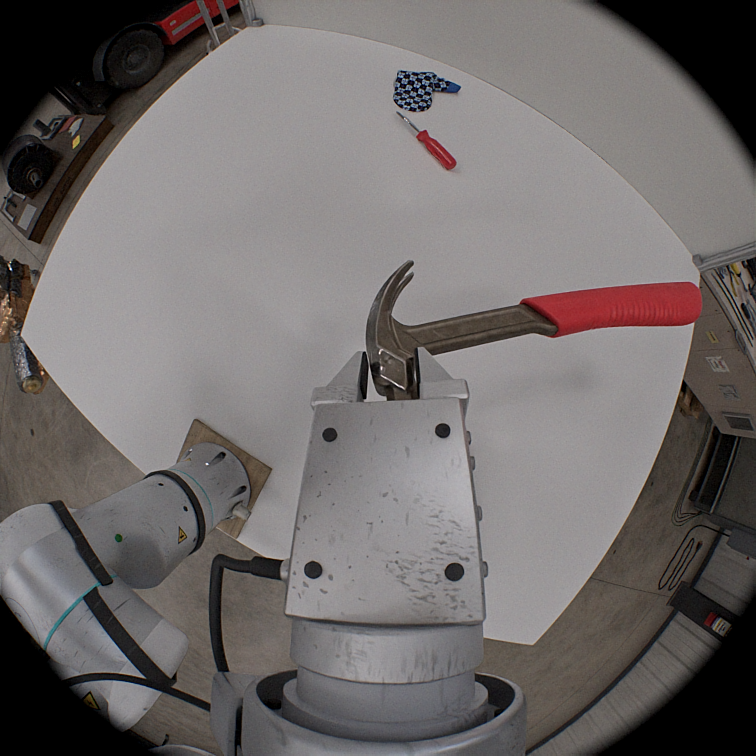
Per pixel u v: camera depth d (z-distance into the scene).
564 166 0.532
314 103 0.504
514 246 0.526
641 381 0.544
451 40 0.432
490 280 0.524
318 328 0.511
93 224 0.481
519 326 0.184
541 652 1.412
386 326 0.189
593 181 0.537
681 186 0.414
